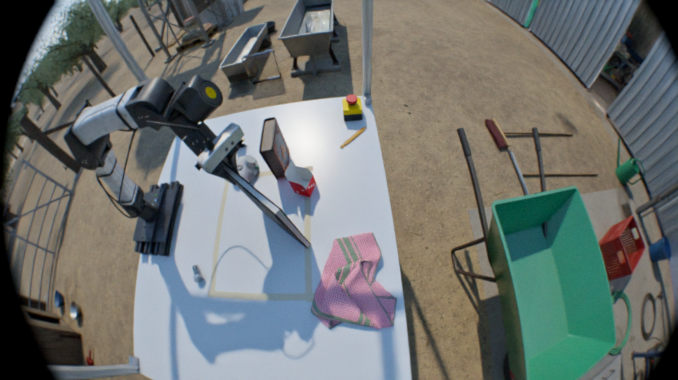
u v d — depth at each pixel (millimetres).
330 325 472
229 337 460
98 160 279
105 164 310
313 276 540
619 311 827
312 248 574
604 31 1381
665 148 894
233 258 564
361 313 470
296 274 543
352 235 576
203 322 474
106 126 239
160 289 510
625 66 2548
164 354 412
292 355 445
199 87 279
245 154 732
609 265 975
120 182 382
